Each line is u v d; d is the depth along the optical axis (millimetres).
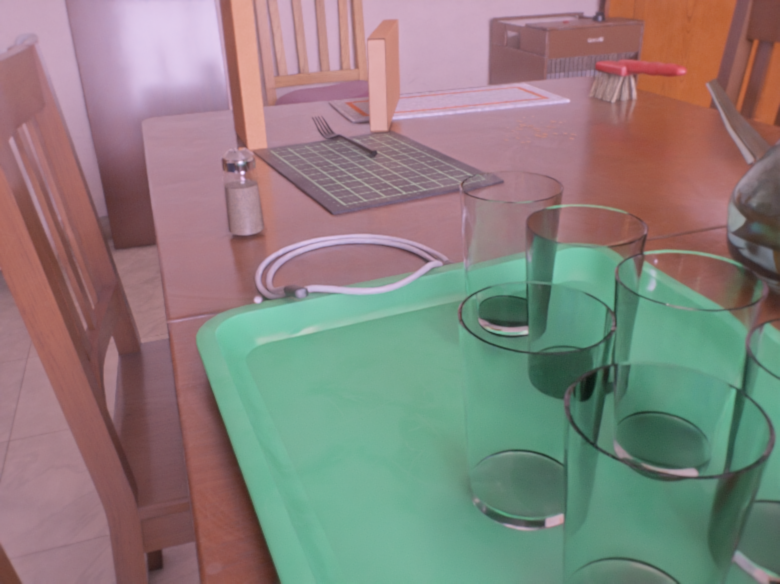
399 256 676
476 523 362
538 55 2651
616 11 3001
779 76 3310
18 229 658
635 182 854
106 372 1952
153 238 2768
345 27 2774
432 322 552
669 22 3078
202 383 490
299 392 471
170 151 1047
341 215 782
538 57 2652
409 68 2968
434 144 1039
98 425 763
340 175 905
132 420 974
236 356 509
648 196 808
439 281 586
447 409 450
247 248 705
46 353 714
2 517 1464
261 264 656
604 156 957
